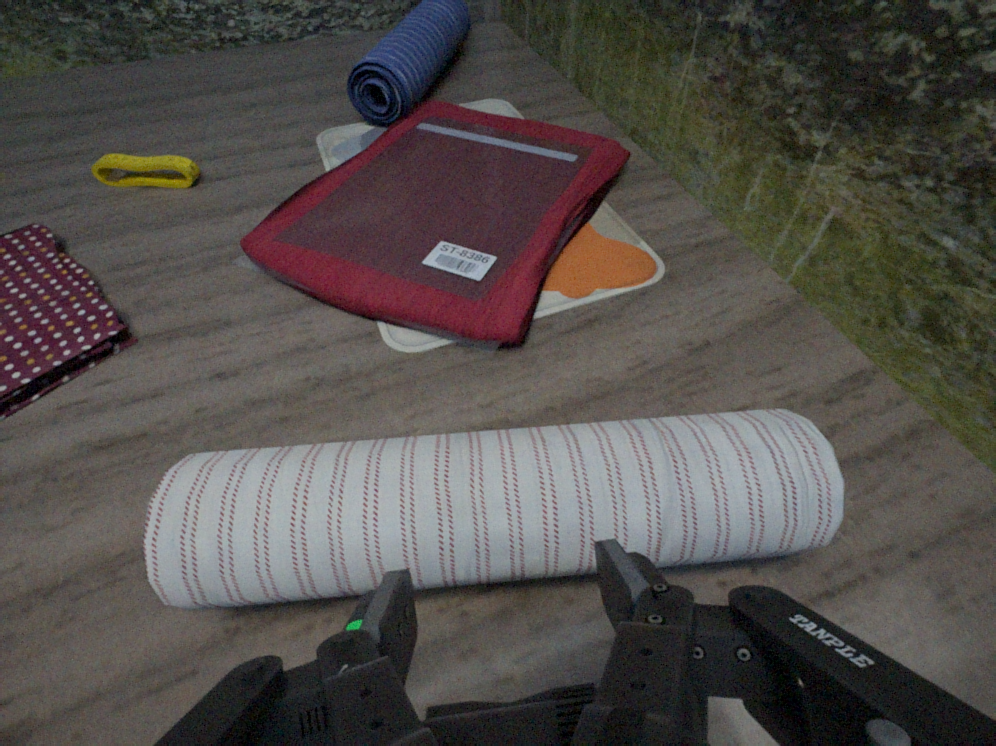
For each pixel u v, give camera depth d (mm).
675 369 347
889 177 306
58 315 371
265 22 764
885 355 338
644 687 79
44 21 686
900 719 71
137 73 716
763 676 103
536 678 231
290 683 110
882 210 315
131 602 256
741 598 109
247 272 424
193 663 238
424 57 591
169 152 563
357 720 80
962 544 267
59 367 347
